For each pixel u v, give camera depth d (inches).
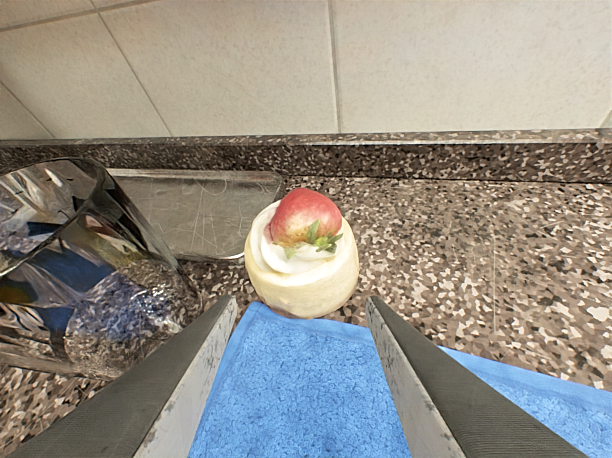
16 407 6.59
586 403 4.82
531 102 7.77
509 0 6.31
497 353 5.70
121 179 12.97
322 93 9.04
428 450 1.97
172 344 2.62
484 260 7.18
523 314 6.13
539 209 7.99
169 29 8.67
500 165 8.55
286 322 6.75
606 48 6.53
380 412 5.22
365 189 9.82
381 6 6.95
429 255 7.55
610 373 5.18
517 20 6.54
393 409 5.22
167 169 12.04
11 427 6.30
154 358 2.40
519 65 7.19
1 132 15.12
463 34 6.98
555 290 6.37
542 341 5.72
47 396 6.65
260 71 8.99
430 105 8.50
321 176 10.76
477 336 5.98
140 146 11.96
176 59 9.38
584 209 7.74
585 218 7.53
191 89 10.13
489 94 7.88
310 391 5.65
